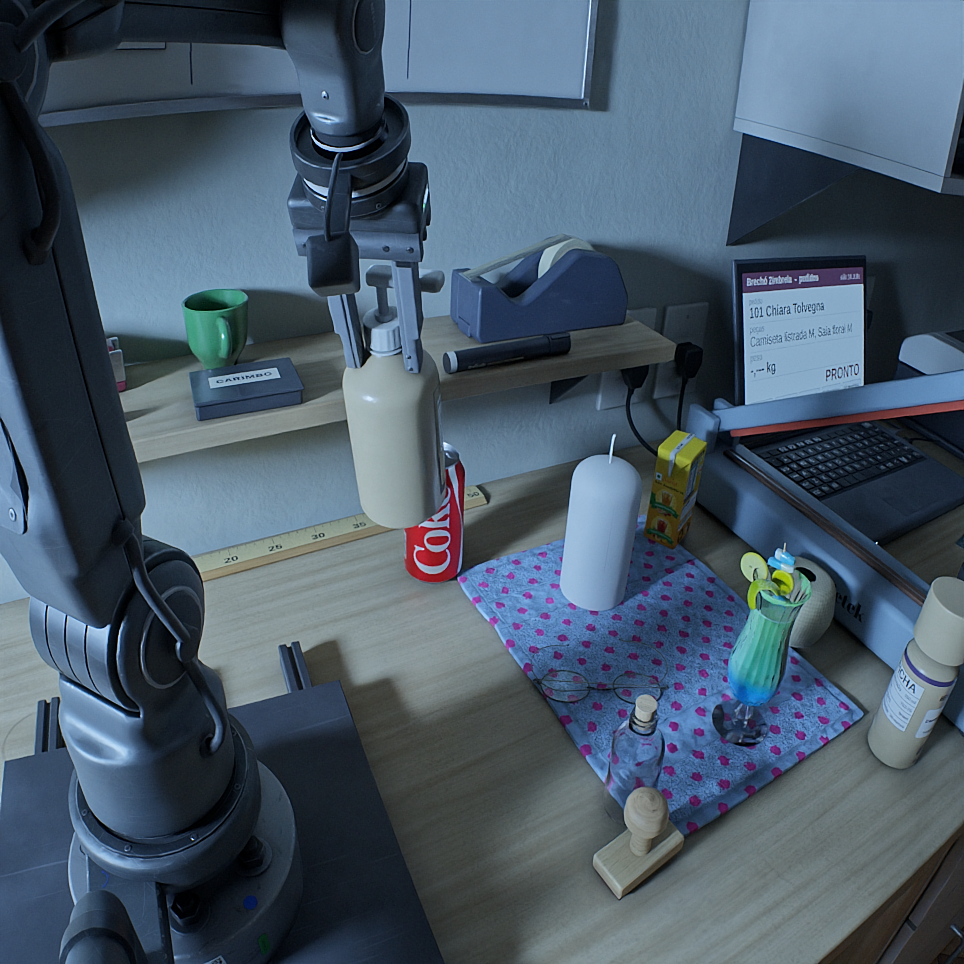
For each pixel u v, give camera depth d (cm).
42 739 52.1
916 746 56.9
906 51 65.3
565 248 76.3
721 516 87.4
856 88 71.7
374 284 50.6
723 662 68.4
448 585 75.9
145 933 32.2
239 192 64.0
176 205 61.6
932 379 62.1
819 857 51.6
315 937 42.1
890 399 66.6
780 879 50.1
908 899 68.3
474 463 91.4
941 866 70.5
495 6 66.8
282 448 77.4
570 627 71.2
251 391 57.9
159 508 72.8
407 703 62.5
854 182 105.7
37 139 19.8
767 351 99.8
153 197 60.2
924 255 124.2
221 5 28.9
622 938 46.3
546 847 51.9
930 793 56.4
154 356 66.3
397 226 41.6
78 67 51.5
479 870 50.1
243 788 38.8
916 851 51.7
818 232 106.0
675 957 45.2
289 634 68.1
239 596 71.8
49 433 23.8
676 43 79.8
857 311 109.3
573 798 55.7
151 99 55.6
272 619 69.5
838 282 105.8
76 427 25.0
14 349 21.6
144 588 29.0
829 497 91.7
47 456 23.9
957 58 60.7
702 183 90.7
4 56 17.9
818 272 103.1
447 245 77.1
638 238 89.4
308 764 52.9
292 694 58.4
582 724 61.3
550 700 63.3
